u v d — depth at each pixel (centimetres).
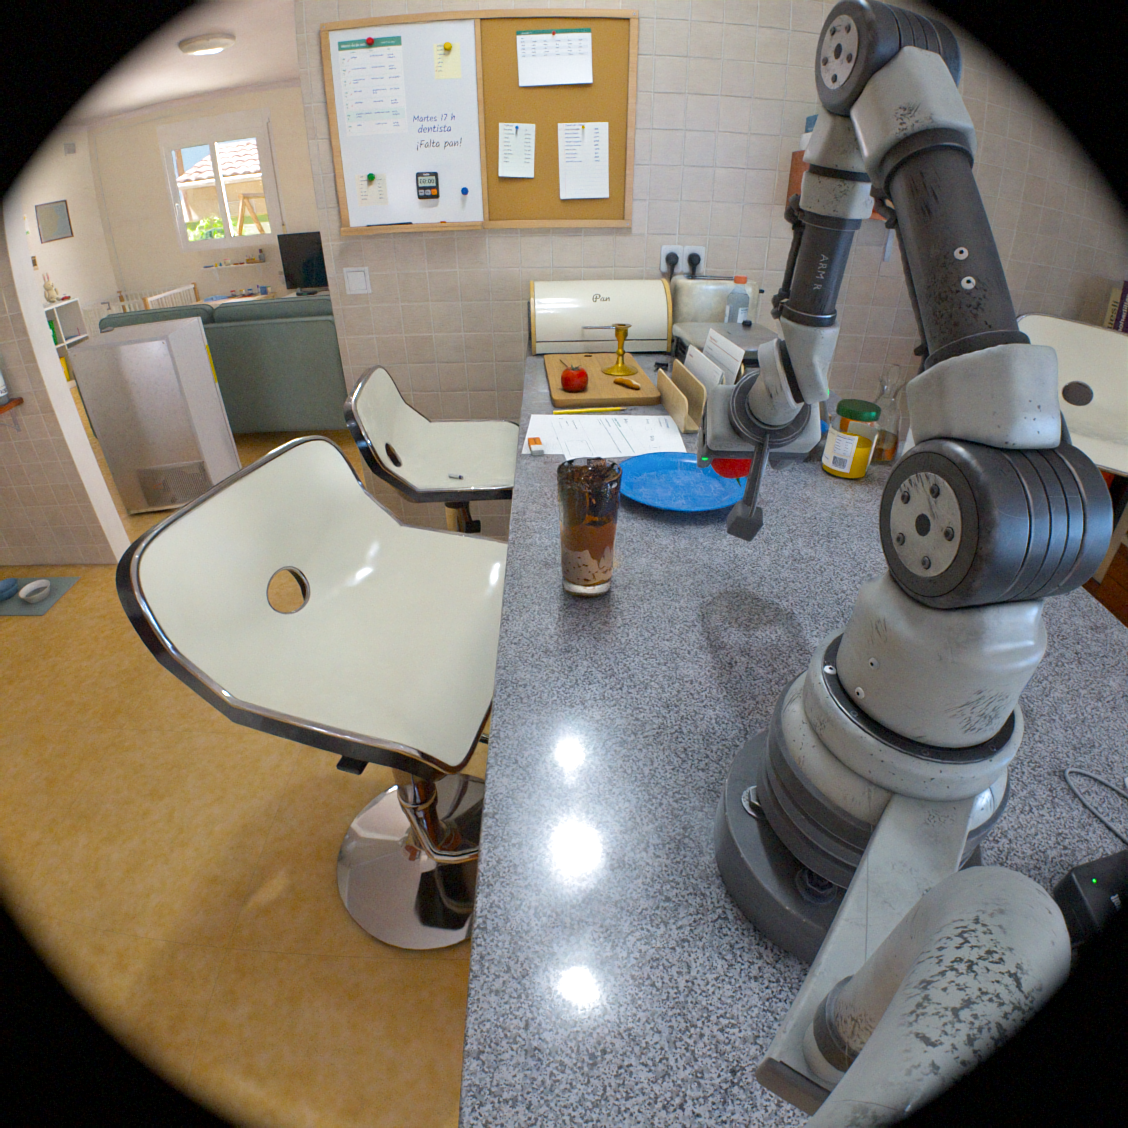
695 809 43.2
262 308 312.7
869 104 25.5
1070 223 169.5
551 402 126.6
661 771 46.1
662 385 123.6
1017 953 6.5
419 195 164.4
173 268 582.3
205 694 71.6
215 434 280.7
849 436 88.9
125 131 500.5
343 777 148.1
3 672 175.9
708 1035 30.1
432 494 136.1
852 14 24.6
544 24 142.4
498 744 48.5
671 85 152.4
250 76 453.3
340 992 104.0
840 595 66.0
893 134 24.6
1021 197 166.4
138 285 588.6
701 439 55.5
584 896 37.6
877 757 27.3
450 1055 95.3
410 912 116.1
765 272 181.6
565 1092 27.8
